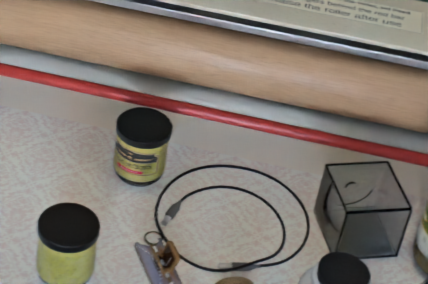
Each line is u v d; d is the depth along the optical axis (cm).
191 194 133.0
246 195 134.4
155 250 125.7
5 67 142.7
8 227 126.4
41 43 145.4
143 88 149.3
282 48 141.1
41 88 147.3
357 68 139.7
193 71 142.5
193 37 142.0
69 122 142.1
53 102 145.2
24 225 126.9
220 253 126.3
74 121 142.4
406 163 142.1
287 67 140.3
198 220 130.2
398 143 145.2
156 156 130.6
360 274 112.2
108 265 123.2
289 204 133.8
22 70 142.5
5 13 144.7
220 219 130.6
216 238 128.1
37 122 141.5
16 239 125.0
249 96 149.7
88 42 143.7
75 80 141.8
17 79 148.4
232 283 116.5
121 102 146.6
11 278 120.4
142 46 142.6
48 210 118.4
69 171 134.8
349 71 139.5
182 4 138.2
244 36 142.1
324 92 140.0
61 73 150.5
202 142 141.6
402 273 126.4
